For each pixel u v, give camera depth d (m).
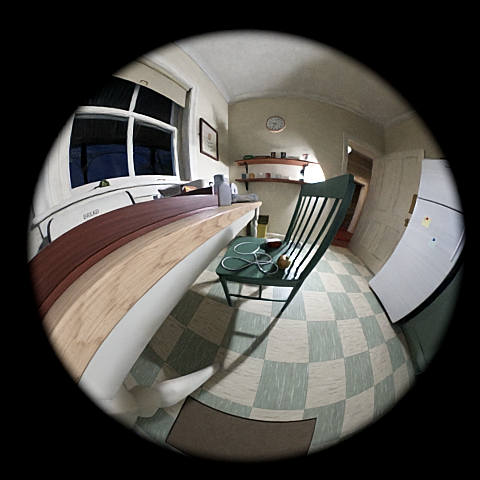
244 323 0.507
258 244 0.602
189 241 0.079
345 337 0.267
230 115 0.627
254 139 0.855
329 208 1.092
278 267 0.405
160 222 0.080
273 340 0.395
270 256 0.475
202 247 0.152
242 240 0.656
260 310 0.591
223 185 0.209
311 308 0.548
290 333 0.419
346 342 0.234
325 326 0.395
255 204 0.397
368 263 0.788
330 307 0.510
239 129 0.783
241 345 0.378
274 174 1.109
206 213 0.133
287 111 0.441
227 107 0.511
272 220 1.530
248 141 0.891
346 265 0.920
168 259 0.058
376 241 0.660
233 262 0.442
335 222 0.191
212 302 0.640
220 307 0.608
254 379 0.198
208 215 0.114
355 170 1.275
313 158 0.789
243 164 1.098
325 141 0.561
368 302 0.391
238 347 0.366
